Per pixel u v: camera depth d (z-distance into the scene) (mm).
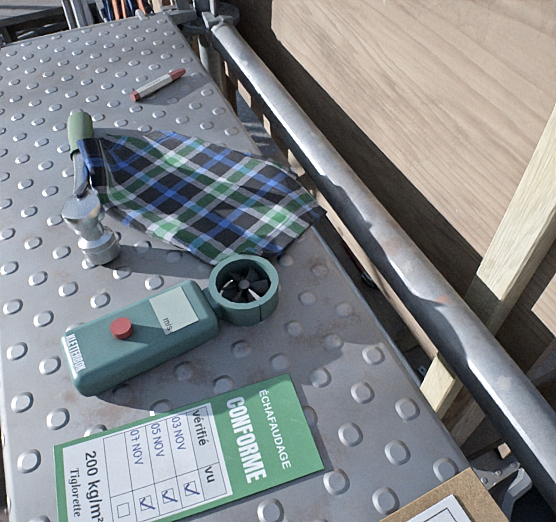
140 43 770
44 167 568
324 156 594
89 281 456
